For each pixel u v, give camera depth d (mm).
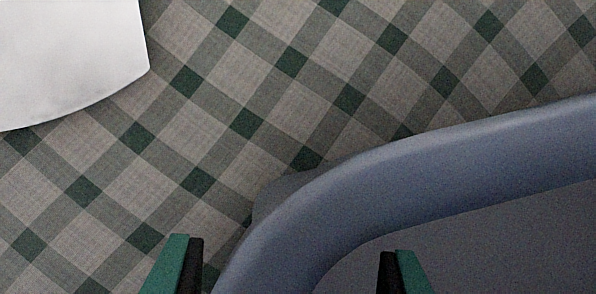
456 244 254
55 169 243
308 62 251
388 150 106
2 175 241
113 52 239
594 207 259
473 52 258
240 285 105
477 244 255
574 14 261
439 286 254
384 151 106
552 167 116
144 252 248
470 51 258
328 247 113
